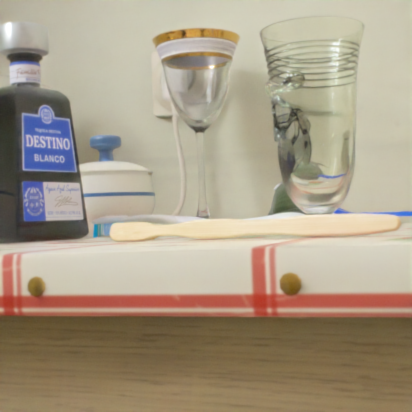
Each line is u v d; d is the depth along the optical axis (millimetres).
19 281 337
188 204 949
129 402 365
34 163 590
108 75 989
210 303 308
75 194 623
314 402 336
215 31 806
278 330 342
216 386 351
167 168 960
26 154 584
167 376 359
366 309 287
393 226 378
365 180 878
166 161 960
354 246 290
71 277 329
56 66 1015
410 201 861
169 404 358
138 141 974
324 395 334
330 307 292
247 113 926
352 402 330
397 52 868
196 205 946
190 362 355
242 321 347
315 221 400
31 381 383
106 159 741
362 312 288
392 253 284
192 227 441
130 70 979
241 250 305
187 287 311
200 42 806
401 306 283
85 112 999
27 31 603
